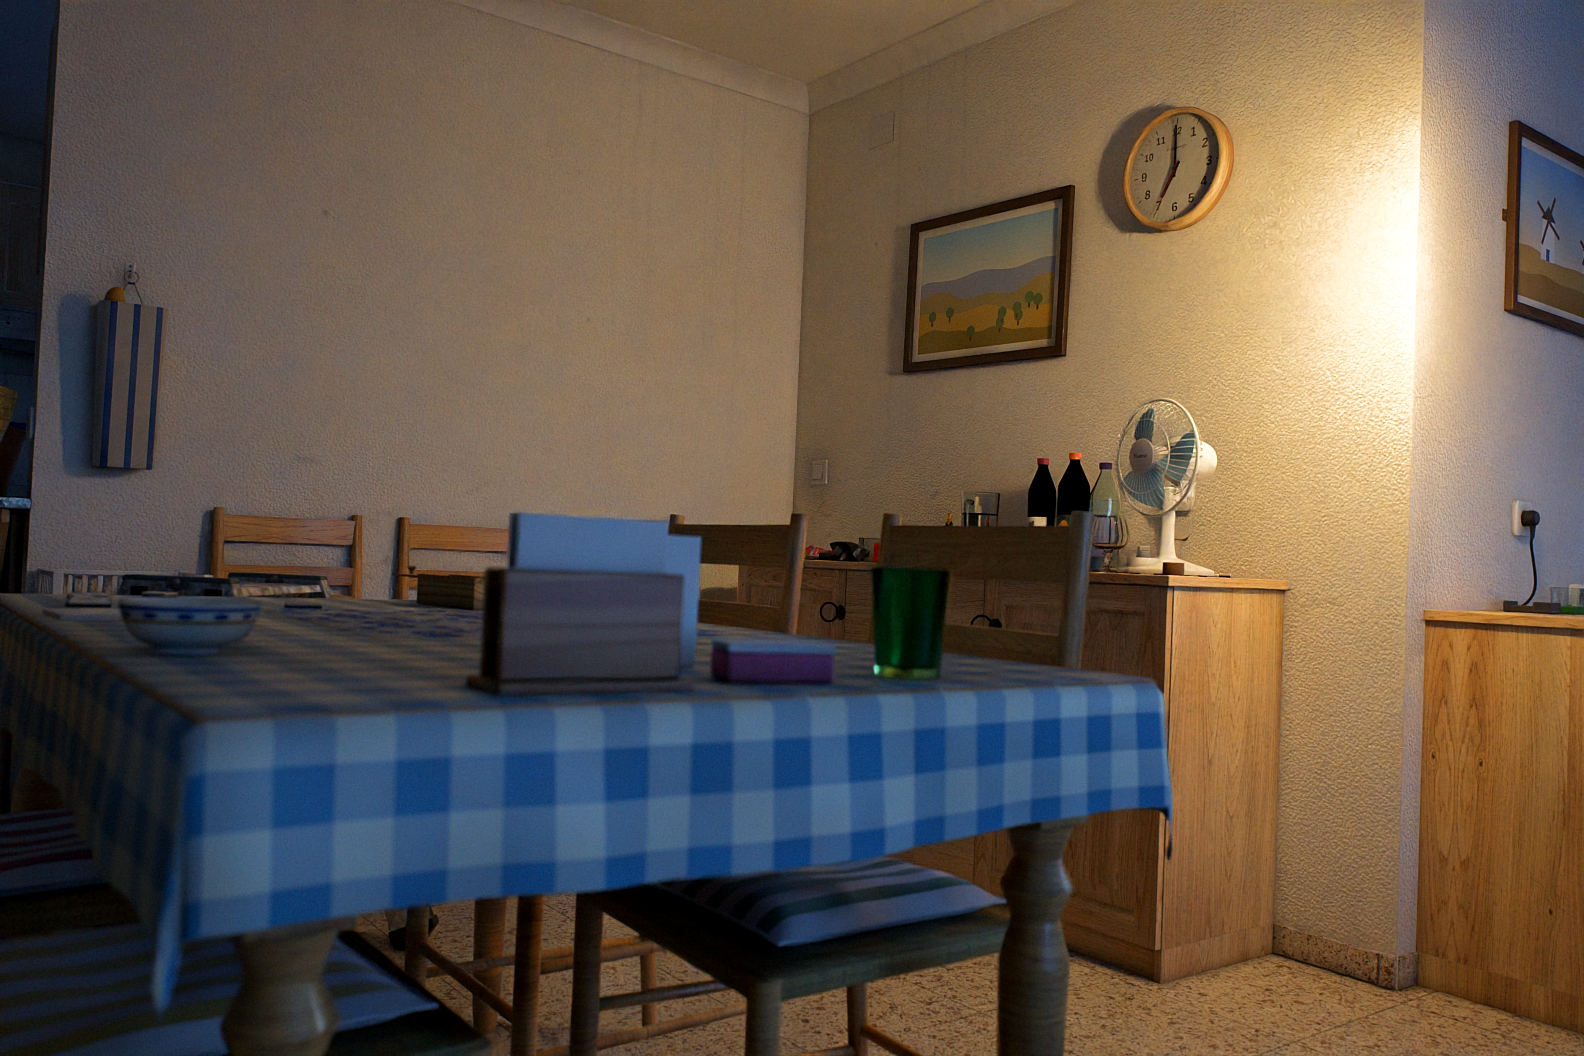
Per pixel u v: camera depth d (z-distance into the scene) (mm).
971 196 3739
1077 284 3393
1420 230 2658
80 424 3060
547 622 862
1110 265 3306
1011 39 3638
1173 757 2609
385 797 738
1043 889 1169
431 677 927
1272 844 2830
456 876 763
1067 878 1187
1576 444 3137
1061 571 1484
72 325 3049
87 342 3069
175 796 681
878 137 4095
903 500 3914
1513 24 2916
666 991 1579
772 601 3711
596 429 3912
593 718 822
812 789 928
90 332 3073
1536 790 2486
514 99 3741
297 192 3366
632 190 3985
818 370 4296
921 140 3931
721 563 2112
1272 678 2827
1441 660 2647
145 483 3147
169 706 740
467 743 770
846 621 3429
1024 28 3599
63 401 3038
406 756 747
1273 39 2951
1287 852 2820
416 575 2058
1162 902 2592
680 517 2217
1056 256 3448
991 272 3645
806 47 4010
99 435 3006
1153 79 3224
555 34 3816
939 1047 2197
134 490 3132
